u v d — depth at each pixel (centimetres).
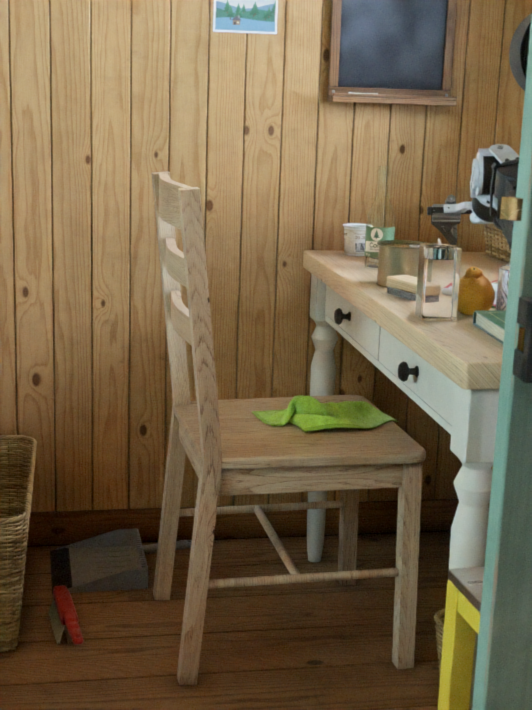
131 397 269.8
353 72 259.4
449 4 258.8
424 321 180.0
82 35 248.1
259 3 252.8
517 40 126.2
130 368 268.1
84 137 253.4
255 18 253.5
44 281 259.6
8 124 249.9
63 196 255.7
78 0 246.2
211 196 261.5
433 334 170.2
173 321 218.9
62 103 250.8
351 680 216.4
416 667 222.2
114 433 271.2
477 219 157.2
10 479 264.7
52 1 245.3
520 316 87.6
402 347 194.2
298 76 258.3
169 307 232.2
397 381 198.0
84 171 255.2
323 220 267.5
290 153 262.3
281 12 254.2
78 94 251.0
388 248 208.9
